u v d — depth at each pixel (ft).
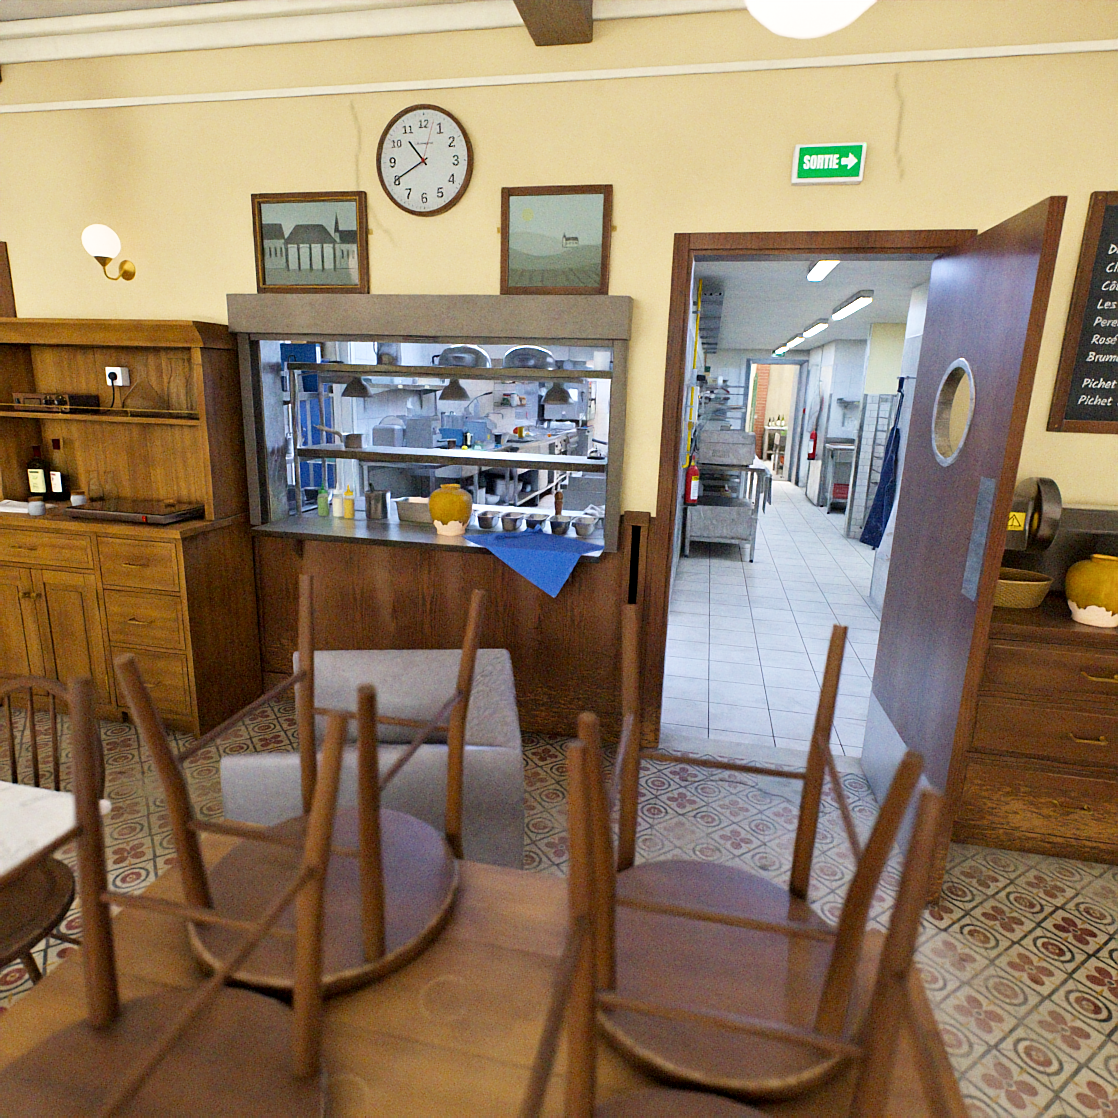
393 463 19.618
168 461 10.947
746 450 21.298
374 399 20.601
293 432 11.178
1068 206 7.902
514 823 5.547
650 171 8.721
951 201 8.125
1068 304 8.107
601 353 10.140
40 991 3.113
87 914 2.755
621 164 8.772
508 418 34.511
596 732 2.553
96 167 10.253
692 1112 2.567
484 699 6.488
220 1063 2.695
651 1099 2.609
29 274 10.876
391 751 5.380
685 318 9.010
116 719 10.633
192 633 9.841
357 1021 3.016
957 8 7.718
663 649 10.052
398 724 4.129
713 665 13.601
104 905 2.786
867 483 25.459
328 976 3.111
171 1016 2.886
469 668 4.030
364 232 9.542
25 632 10.457
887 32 7.899
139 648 10.043
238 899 3.544
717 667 13.508
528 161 8.993
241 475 10.614
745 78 8.287
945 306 7.948
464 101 8.996
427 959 3.352
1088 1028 5.949
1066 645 7.498
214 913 2.685
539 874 3.961
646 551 9.762
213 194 9.971
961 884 7.669
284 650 11.416
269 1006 2.946
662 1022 2.929
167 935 3.447
